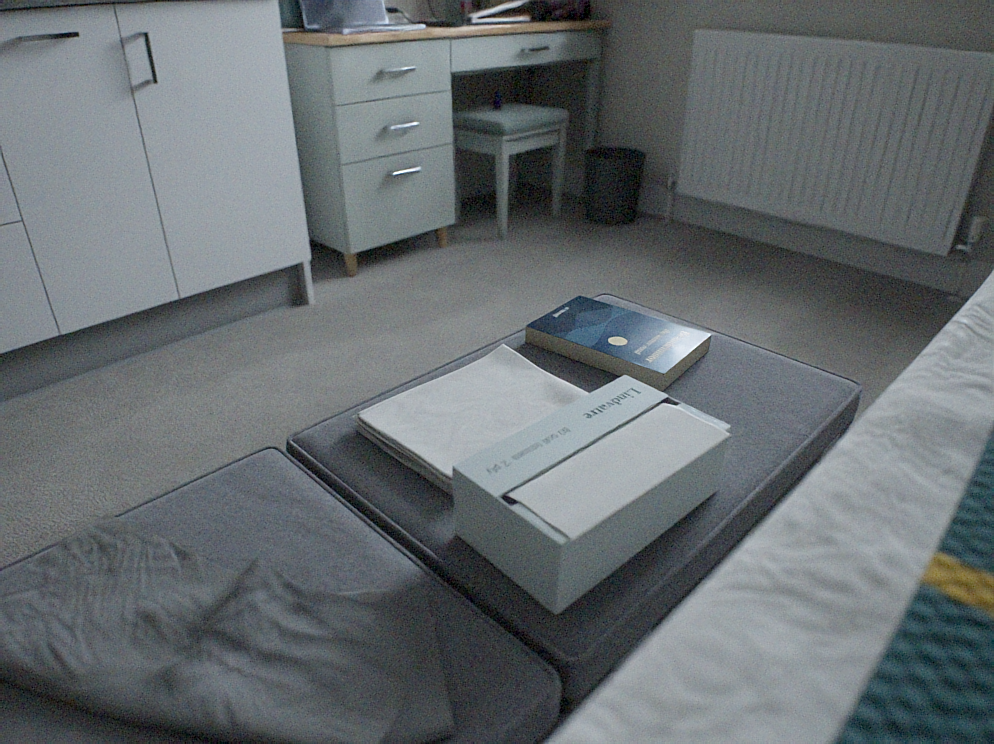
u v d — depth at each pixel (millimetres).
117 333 1754
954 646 228
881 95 2061
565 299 2146
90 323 1645
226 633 468
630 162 2646
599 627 501
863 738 200
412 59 2131
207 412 1589
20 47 1344
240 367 1775
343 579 539
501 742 426
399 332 1948
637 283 2259
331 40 1901
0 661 449
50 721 425
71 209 1526
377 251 2532
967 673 219
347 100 2023
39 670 444
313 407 1607
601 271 2352
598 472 540
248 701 431
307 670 458
